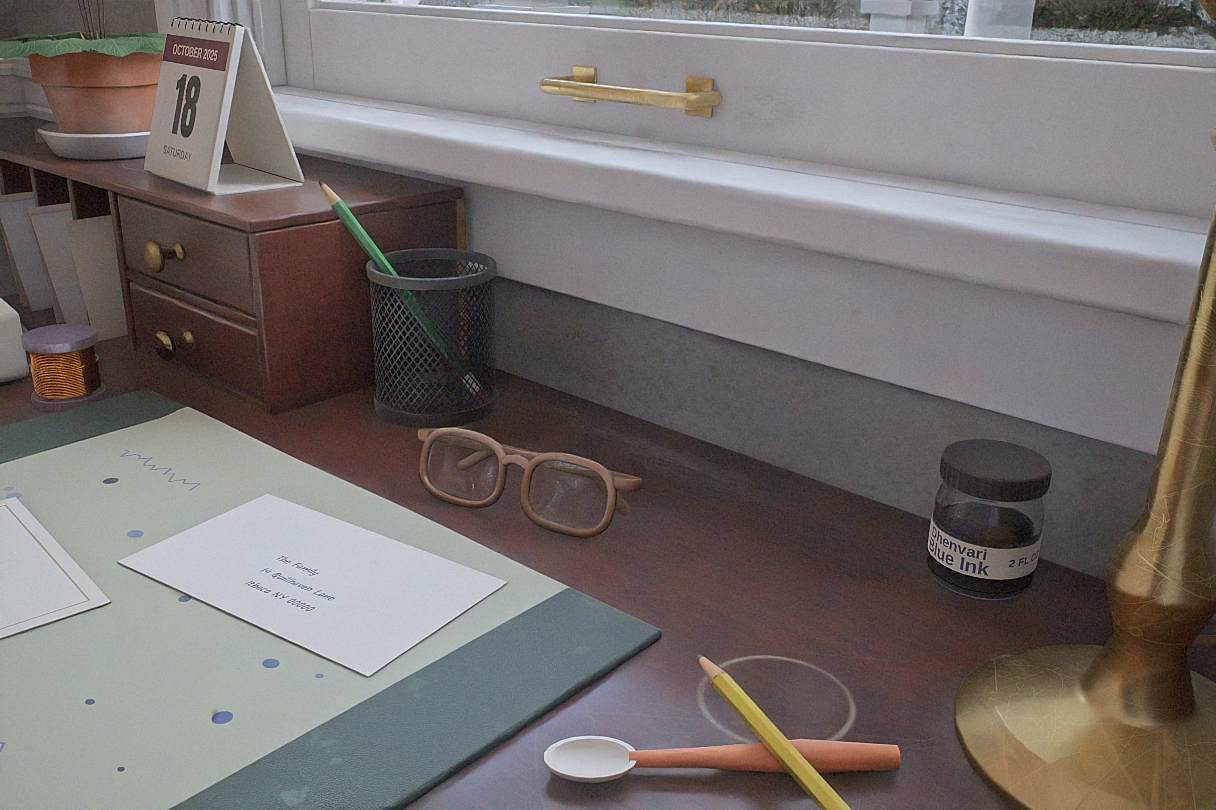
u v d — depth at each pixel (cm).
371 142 79.5
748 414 71.2
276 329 71.7
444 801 39.9
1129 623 40.1
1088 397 54.8
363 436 70.4
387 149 78.5
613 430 72.2
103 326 87.0
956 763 42.4
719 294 68.4
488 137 74.1
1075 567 59.1
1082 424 55.4
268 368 72.0
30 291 93.7
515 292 83.1
